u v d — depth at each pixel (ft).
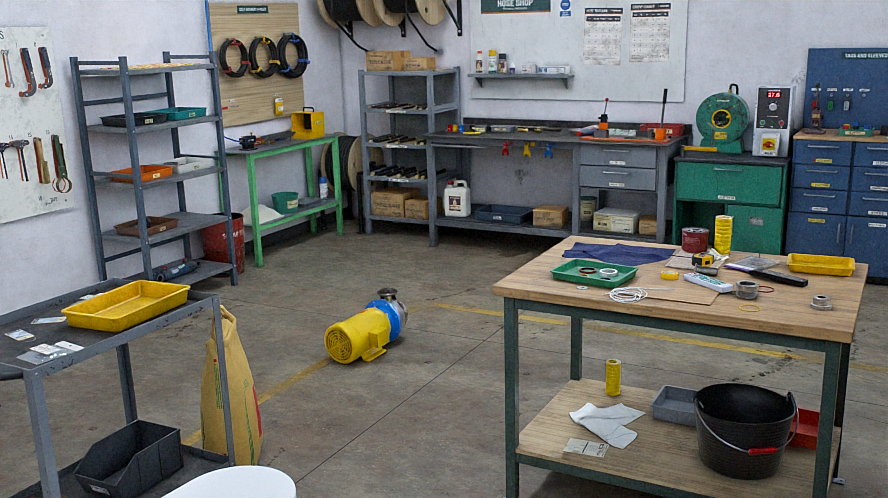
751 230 19.036
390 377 14.470
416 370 14.730
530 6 22.176
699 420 9.643
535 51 22.404
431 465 11.573
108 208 18.459
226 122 21.274
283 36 22.649
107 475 9.892
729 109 19.587
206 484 8.458
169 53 19.166
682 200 19.660
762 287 9.499
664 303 9.064
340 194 23.986
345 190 26.189
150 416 13.265
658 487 9.575
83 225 17.938
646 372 14.385
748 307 8.870
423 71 22.235
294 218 22.306
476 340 16.029
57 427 12.984
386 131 25.195
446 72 22.897
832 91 19.299
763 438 9.255
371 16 23.095
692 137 21.091
